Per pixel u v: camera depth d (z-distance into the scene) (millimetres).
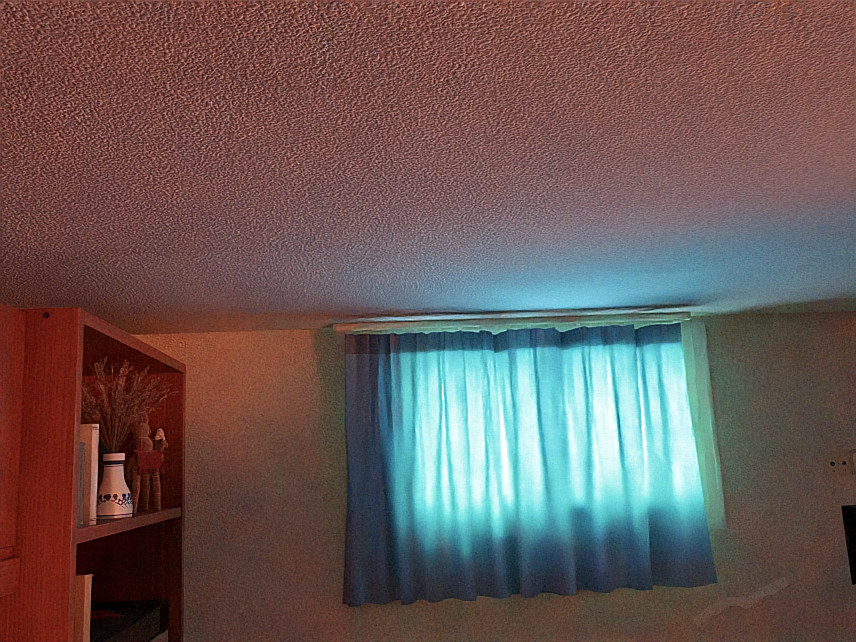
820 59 863
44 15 713
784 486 2399
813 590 2348
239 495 2280
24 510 1399
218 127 962
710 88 920
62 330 1462
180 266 1596
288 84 863
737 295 2174
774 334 2486
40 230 1325
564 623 2279
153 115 922
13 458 1384
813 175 1234
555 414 2276
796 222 1489
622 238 1543
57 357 1452
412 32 770
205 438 2302
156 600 2131
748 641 2307
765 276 1949
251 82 854
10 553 1373
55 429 1428
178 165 1074
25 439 1421
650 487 2334
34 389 1439
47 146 993
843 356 2489
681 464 2277
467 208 1315
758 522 2373
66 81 833
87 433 1598
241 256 1544
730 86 917
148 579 2175
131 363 2047
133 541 2190
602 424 2313
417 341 2309
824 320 2507
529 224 1422
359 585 2178
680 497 2259
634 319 2381
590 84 896
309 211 1292
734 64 865
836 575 2361
